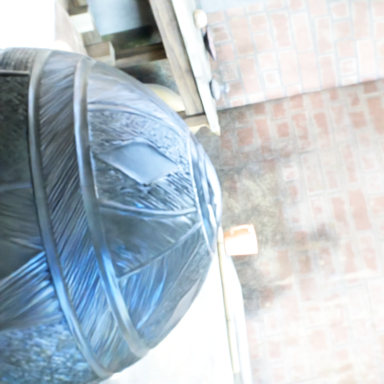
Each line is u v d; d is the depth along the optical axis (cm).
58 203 24.0
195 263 26.9
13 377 25.6
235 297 406.1
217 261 344.5
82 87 25.9
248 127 472.8
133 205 25.0
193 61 373.9
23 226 23.8
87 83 26.0
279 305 414.1
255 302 416.9
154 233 25.3
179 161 26.4
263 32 445.3
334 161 451.1
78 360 25.7
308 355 398.0
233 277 400.6
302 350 399.6
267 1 430.6
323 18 441.1
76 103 25.3
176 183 26.1
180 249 26.1
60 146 24.4
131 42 442.9
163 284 25.9
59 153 24.4
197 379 316.7
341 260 420.0
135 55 428.7
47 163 24.2
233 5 421.6
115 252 24.7
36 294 24.1
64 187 24.2
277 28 443.8
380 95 468.4
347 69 467.7
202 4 419.8
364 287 410.8
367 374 387.5
